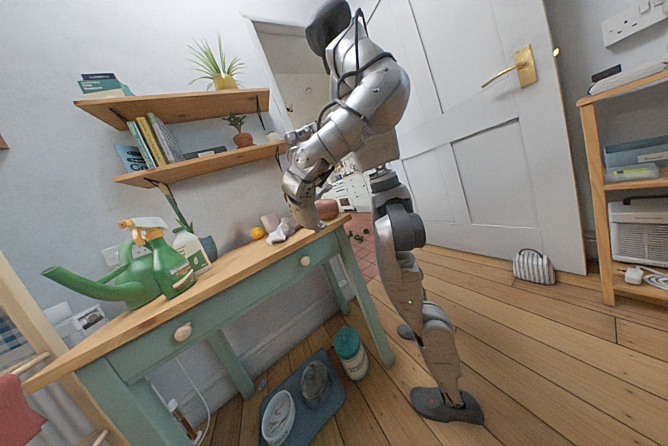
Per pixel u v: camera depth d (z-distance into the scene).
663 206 0.437
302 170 0.227
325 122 0.623
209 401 0.646
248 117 0.802
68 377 0.357
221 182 0.733
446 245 1.110
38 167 0.487
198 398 0.631
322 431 0.483
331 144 0.202
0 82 0.458
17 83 0.473
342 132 0.188
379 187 0.419
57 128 0.510
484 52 0.614
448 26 0.673
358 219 2.809
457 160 0.858
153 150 0.524
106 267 0.548
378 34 0.952
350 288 1.016
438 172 0.977
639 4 0.395
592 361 0.402
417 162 1.077
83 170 0.534
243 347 0.734
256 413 0.593
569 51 0.523
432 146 0.936
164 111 0.581
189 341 0.321
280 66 1.184
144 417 0.282
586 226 0.633
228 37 0.775
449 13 0.653
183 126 0.676
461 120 0.763
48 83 0.504
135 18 0.614
